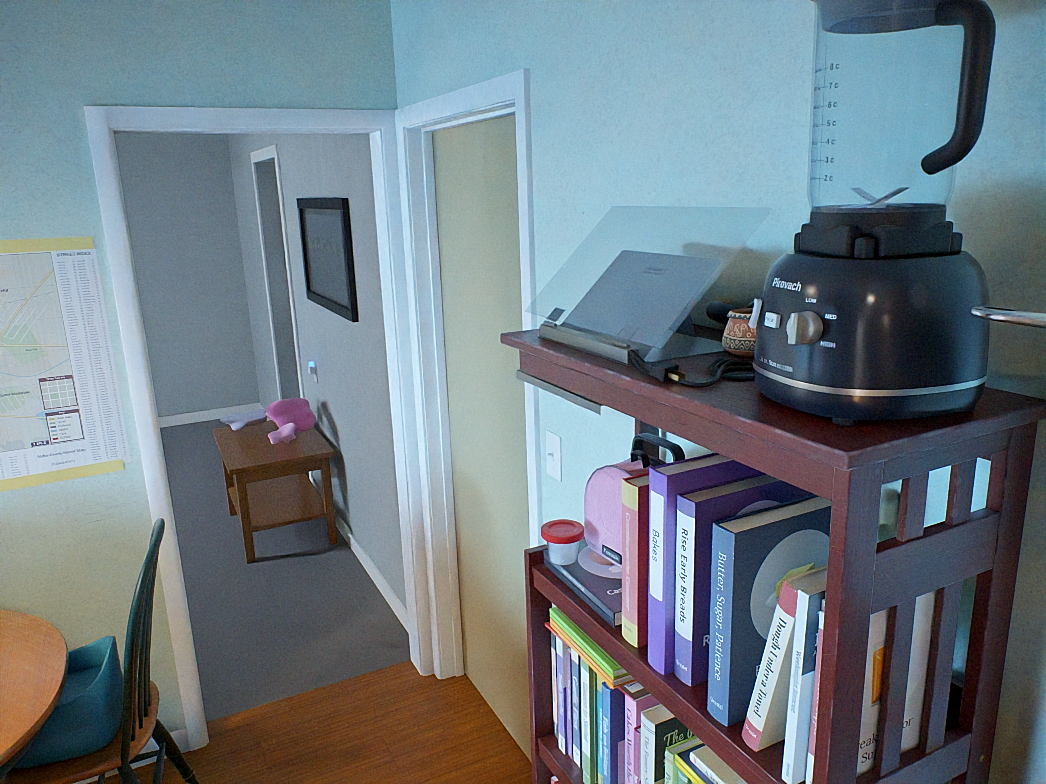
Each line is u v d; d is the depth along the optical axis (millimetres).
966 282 742
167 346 6373
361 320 3353
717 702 977
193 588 3794
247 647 3283
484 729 2738
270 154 4610
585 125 1574
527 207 1814
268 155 4673
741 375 954
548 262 1793
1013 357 868
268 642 3315
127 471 2416
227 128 2342
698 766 1034
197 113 2284
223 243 6402
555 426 1878
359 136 2991
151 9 2192
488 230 2265
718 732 964
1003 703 938
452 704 2876
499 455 2429
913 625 846
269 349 5865
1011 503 847
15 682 1824
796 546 958
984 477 918
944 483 967
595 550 1363
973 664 898
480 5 1916
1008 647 922
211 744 2708
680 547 1021
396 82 2534
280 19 2346
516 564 2432
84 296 2264
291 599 3660
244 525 3977
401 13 2405
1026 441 835
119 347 2334
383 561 3616
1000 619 887
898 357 734
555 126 1679
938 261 740
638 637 1139
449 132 2419
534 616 1424
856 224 758
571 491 1852
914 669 866
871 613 776
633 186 1458
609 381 1026
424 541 2920
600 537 1334
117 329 2322
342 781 2518
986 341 770
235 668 3140
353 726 2775
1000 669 910
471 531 2752
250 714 2858
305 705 2898
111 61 2175
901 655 822
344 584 3783
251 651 3253
